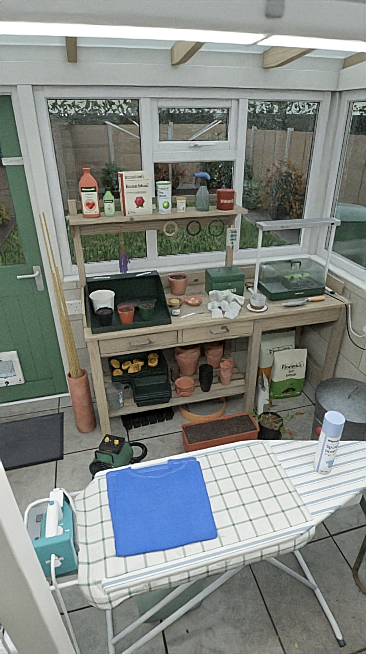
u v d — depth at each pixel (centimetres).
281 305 224.1
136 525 98.8
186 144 219.3
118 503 104.4
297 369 268.8
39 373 270.3
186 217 227.6
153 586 89.9
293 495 108.3
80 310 241.0
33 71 180.0
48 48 178.0
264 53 202.1
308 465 118.0
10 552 53.3
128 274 222.9
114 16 28.5
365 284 223.6
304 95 221.5
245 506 105.4
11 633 63.7
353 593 162.3
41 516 104.4
